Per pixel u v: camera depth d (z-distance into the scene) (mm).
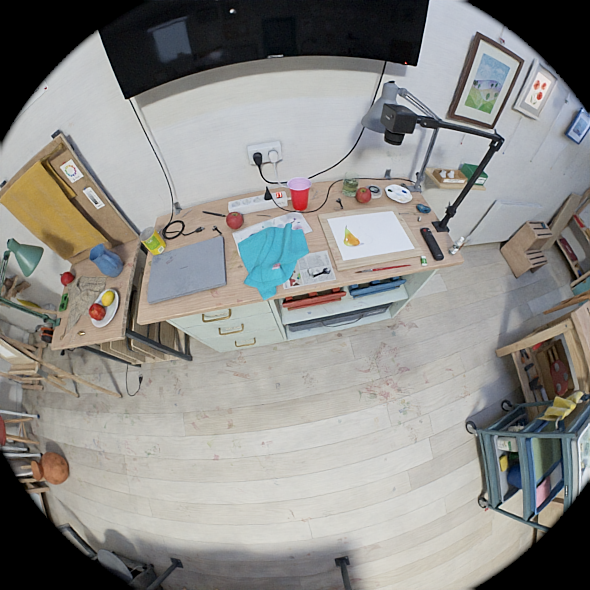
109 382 1307
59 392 1222
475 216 1420
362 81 565
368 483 1044
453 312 1516
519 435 669
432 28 331
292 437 1195
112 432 1135
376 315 1422
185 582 605
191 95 507
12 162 307
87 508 770
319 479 1072
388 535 852
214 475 1071
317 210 889
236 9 244
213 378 1356
